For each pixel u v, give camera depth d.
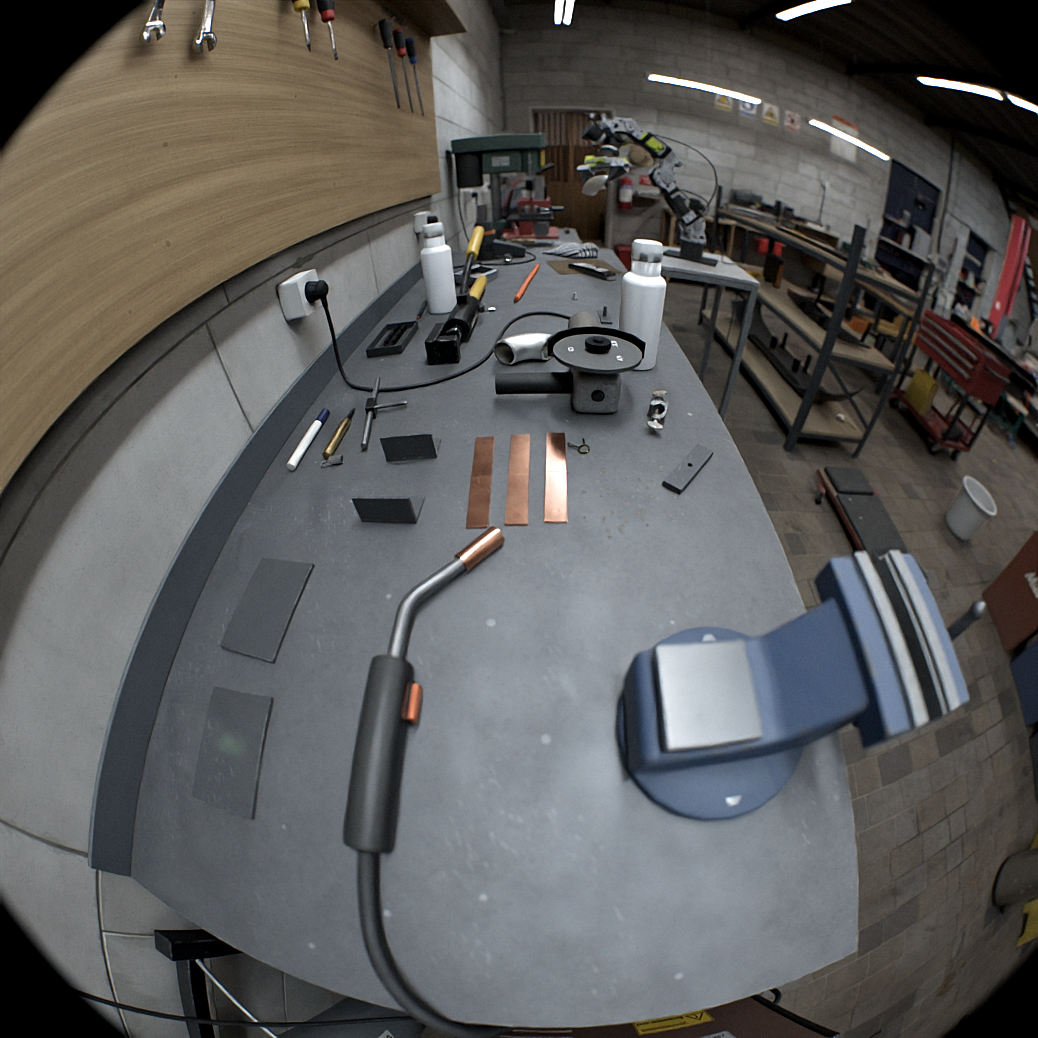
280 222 0.411
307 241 0.541
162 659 0.302
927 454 1.982
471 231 1.936
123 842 0.158
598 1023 0.130
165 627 0.314
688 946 0.172
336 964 0.154
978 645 1.063
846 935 0.139
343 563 0.412
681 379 0.655
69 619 0.188
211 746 0.263
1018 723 0.742
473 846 0.238
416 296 1.018
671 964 0.163
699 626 0.356
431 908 0.202
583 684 0.326
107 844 0.136
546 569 0.404
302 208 0.452
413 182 0.892
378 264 0.858
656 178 1.021
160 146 0.145
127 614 0.268
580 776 0.275
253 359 0.475
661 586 0.387
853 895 0.165
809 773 0.253
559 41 2.048
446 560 0.413
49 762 0.115
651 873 0.219
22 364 0.102
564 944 0.184
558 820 0.252
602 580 0.394
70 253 0.111
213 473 0.419
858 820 0.774
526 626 0.363
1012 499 1.696
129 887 0.134
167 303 0.260
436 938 0.185
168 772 0.238
